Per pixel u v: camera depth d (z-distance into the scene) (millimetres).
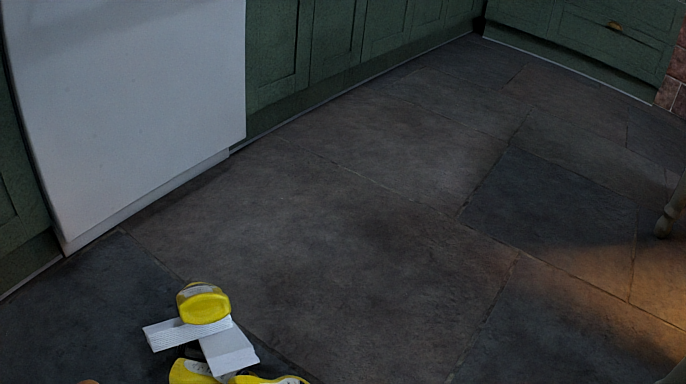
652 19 1966
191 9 865
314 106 1637
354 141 1479
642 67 2145
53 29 609
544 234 1188
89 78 726
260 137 1449
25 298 804
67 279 876
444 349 863
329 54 1468
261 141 1424
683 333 899
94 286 877
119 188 909
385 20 1680
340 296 956
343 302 943
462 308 956
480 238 1152
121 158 882
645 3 1947
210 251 1018
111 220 1019
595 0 2131
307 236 1097
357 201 1227
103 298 856
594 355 855
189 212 1118
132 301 866
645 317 948
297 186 1253
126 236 1021
